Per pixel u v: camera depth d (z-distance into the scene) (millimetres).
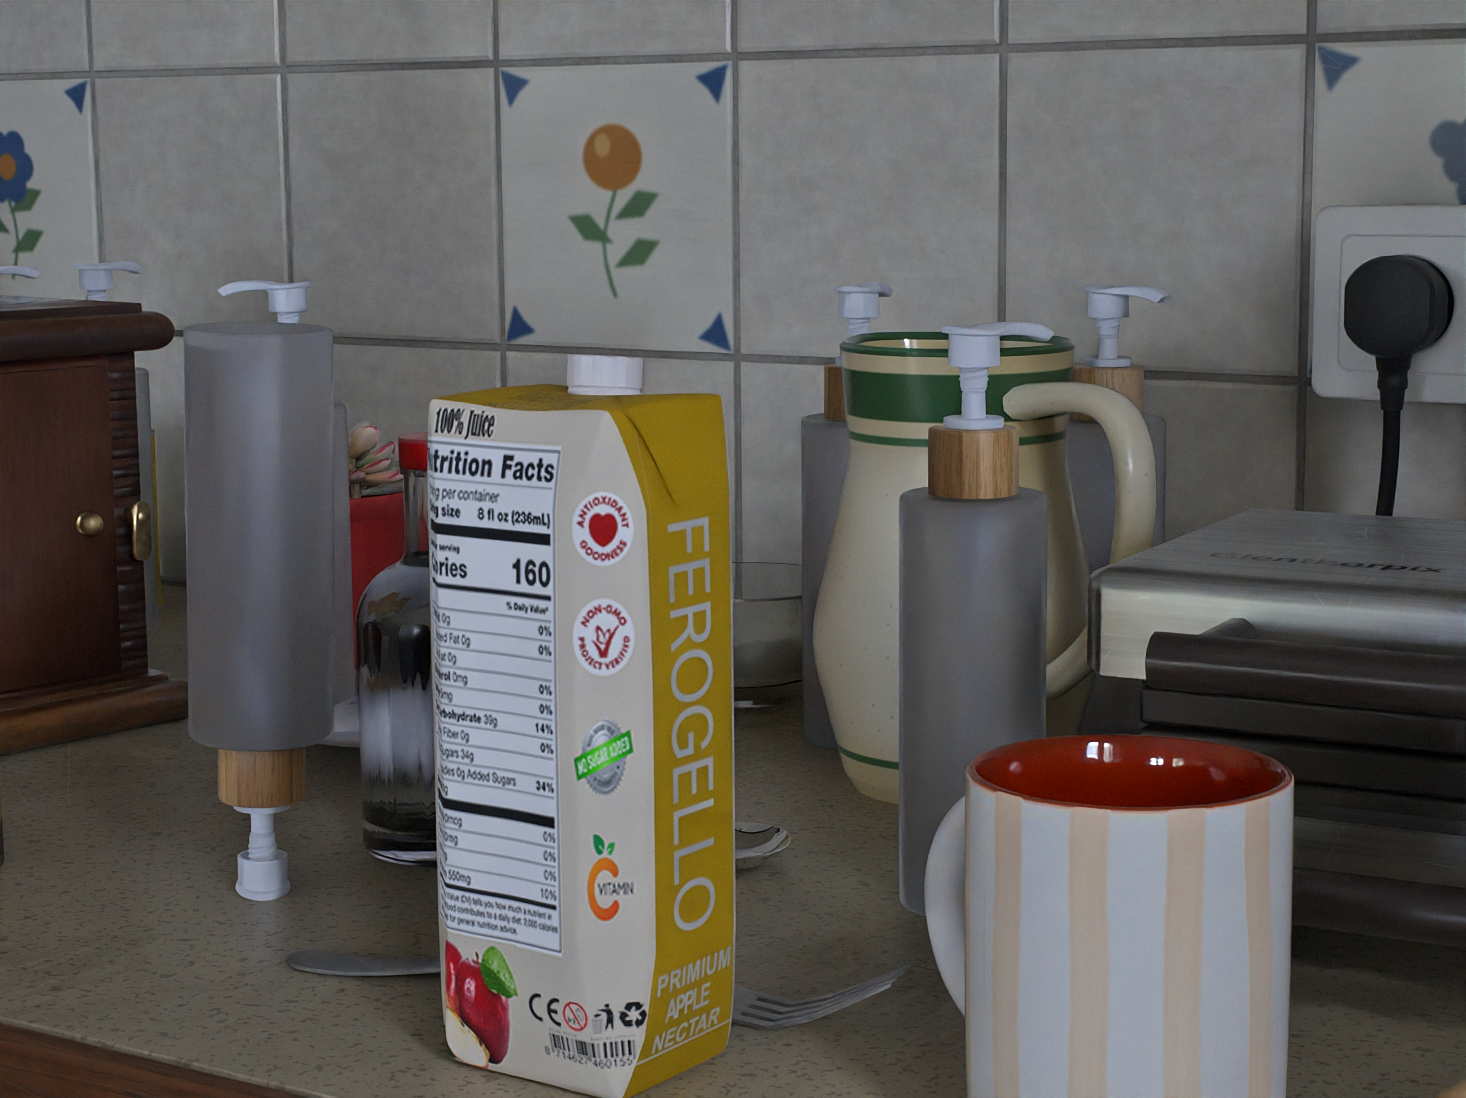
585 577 699
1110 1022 646
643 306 1370
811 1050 767
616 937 715
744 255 1333
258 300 1515
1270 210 1180
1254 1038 656
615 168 1368
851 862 966
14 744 1143
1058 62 1226
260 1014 804
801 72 1301
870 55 1281
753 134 1321
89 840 1007
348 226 1471
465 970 741
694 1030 742
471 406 721
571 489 697
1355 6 1147
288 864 971
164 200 1544
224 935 884
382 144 1450
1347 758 813
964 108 1255
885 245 1288
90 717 1170
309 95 1473
